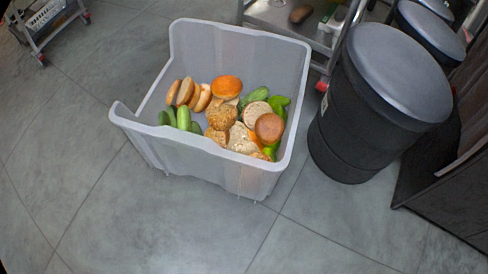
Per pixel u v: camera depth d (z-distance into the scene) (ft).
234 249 2.292
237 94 2.644
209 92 2.696
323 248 2.335
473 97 1.407
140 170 2.600
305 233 2.406
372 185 2.694
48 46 3.632
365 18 4.443
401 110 1.430
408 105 1.422
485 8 4.422
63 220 2.193
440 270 2.149
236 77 2.726
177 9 4.084
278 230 2.410
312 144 2.728
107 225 2.262
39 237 2.019
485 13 4.559
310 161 2.795
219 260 2.227
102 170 2.551
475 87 1.379
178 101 2.465
